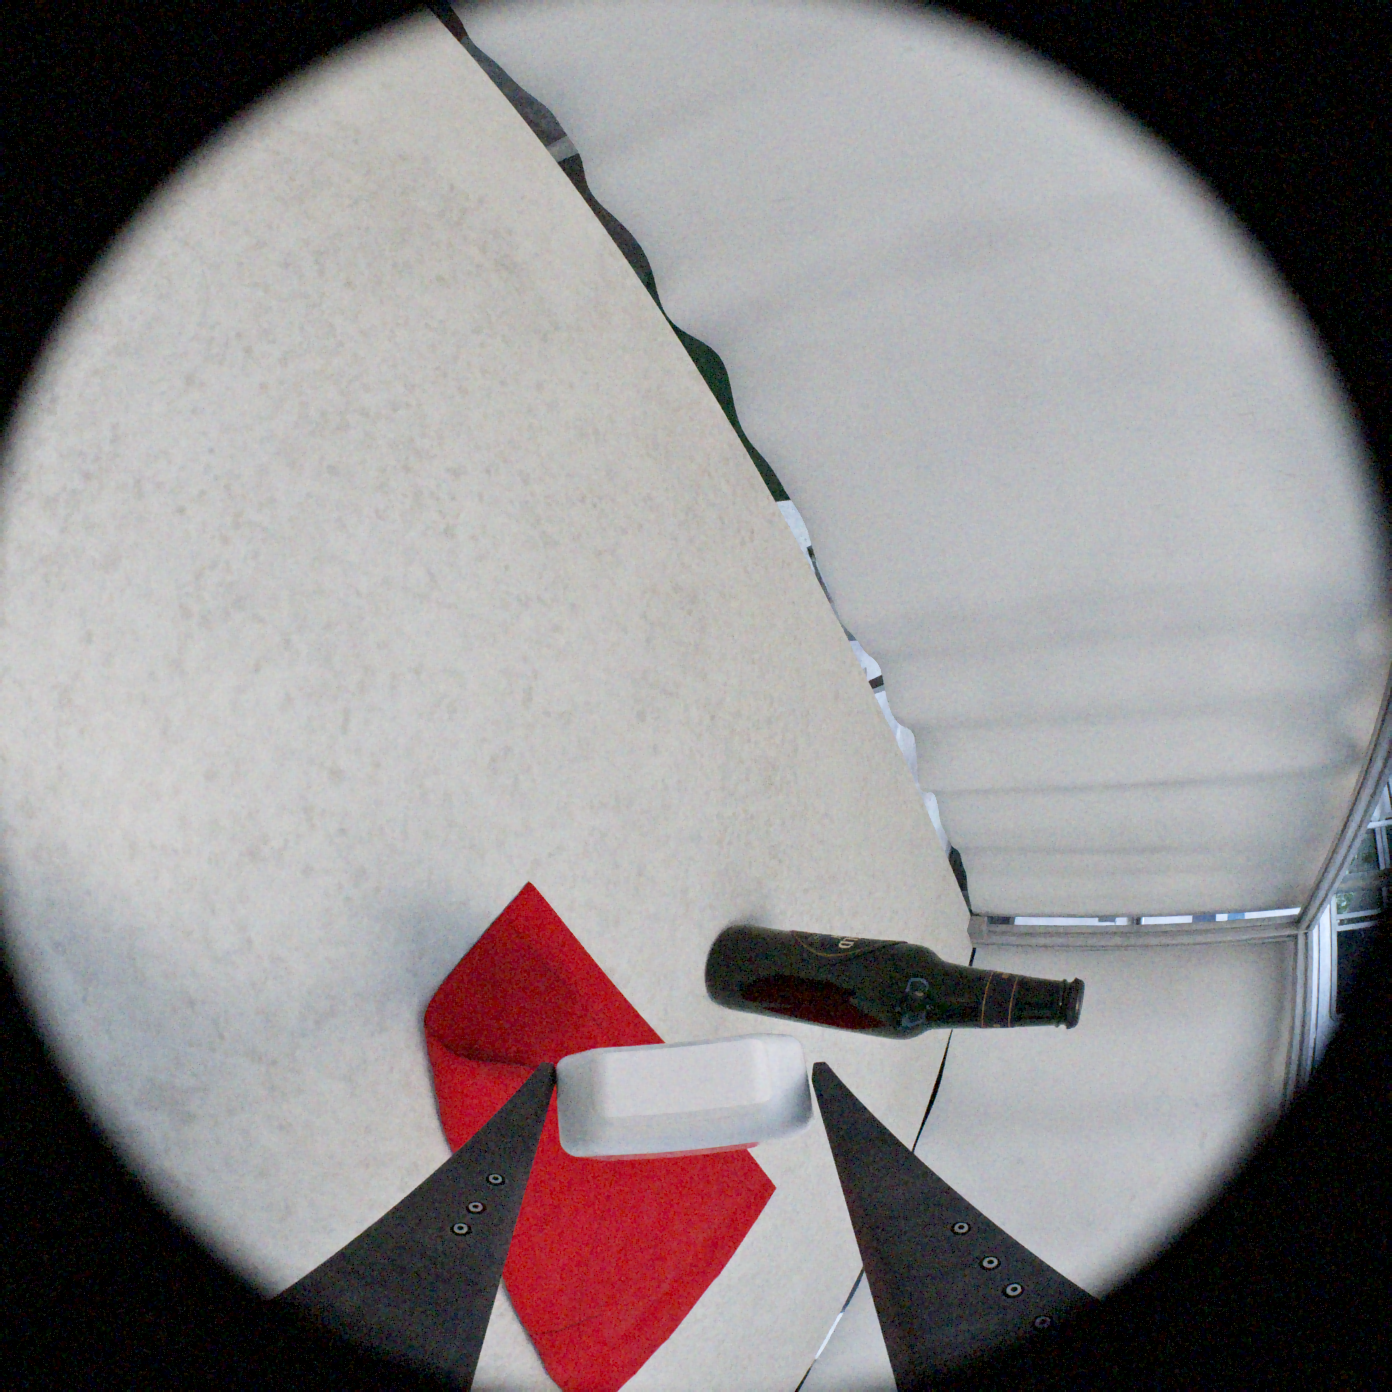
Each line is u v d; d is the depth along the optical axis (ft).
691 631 1.355
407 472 0.868
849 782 1.874
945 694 2.010
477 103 0.923
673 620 1.313
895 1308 0.241
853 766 1.901
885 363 1.307
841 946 1.174
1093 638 1.615
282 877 0.686
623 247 4.832
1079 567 1.434
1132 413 1.106
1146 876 2.276
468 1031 0.858
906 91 0.792
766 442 1.590
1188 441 1.074
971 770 2.204
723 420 1.517
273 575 0.707
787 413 1.495
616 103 1.036
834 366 1.381
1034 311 1.064
